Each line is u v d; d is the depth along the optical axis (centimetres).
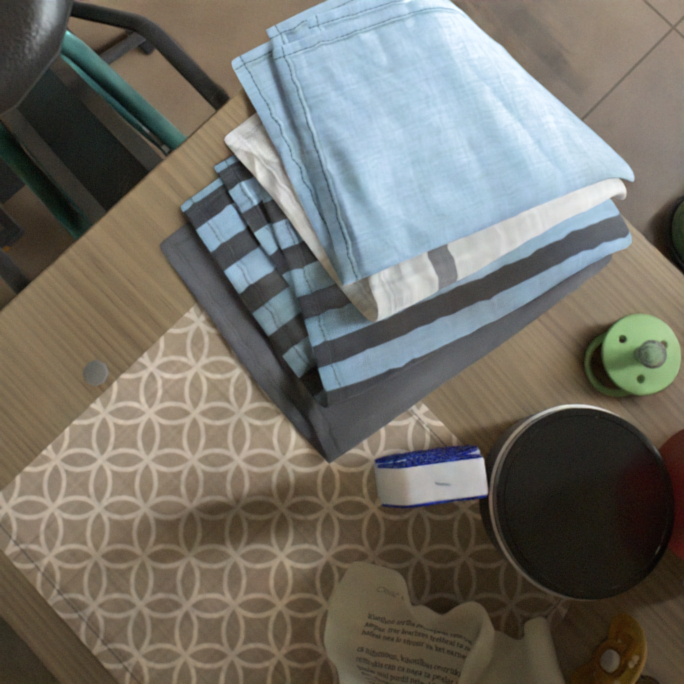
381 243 57.3
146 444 56.7
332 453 56.1
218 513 56.1
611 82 140.6
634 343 57.7
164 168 59.6
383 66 60.1
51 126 73.2
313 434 57.0
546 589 51.5
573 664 55.7
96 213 68.5
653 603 56.5
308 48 60.7
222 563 55.6
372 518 56.3
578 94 140.1
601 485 52.1
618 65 141.1
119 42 134.4
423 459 50.4
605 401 58.3
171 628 54.9
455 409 57.9
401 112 59.2
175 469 56.5
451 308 57.7
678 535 52.7
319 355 57.1
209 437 56.9
